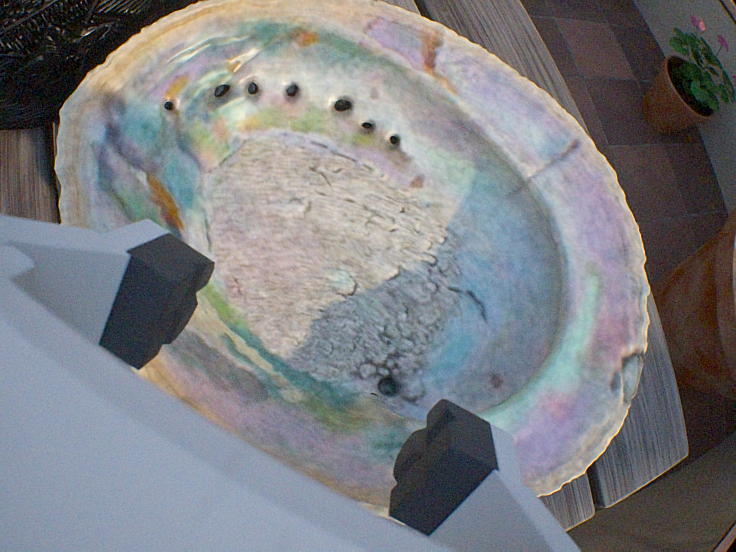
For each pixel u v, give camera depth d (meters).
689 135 1.122
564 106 0.213
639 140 1.092
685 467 0.909
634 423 0.183
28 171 0.179
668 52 1.169
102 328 0.073
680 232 1.047
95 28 0.143
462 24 0.218
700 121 0.958
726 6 0.642
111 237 0.070
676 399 0.187
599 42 1.156
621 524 0.761
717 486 0.683
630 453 0.179
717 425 0.948
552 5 1.166
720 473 0.741
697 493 0.719
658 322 0.194
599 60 1.138
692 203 1.073
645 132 1.101
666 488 0.840
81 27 0.138
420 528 0.076
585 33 1.156
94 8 0.134
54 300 0.063
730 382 0.676
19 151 0.181
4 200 0.175
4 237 0.052
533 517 0.062
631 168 1.068
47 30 0.128
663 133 1.104
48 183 0.182
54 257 0.059
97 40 0.147
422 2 0.222
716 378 0.720
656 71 1.165
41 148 0.183
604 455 0.178
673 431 0.184
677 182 1.081
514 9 0.225
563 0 1.178
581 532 0.798
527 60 0.217
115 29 0.151
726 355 0.645
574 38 1.145
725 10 0.689
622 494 0.175
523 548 0.060
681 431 0.184
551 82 0.216
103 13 0.139
